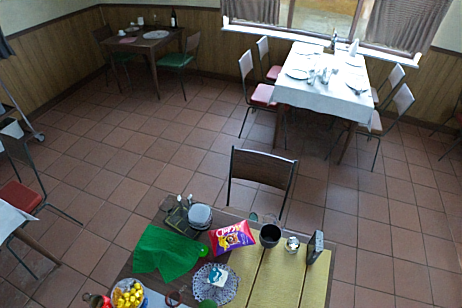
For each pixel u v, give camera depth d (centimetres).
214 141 253.7
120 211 189.7
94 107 296.8
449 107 258.7
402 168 233.7
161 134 259.6
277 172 128.3
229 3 266.3
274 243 88.7
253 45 297.8
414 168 234.2
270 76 263.8
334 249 95.3
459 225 184.5
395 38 230.8
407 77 256.6
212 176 220.3
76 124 270.7
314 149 249.5
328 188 213.7
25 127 265.7
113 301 69.0
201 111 291.5
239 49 307.7
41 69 268.0
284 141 256.8
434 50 224.7
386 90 276.3
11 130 216.3
